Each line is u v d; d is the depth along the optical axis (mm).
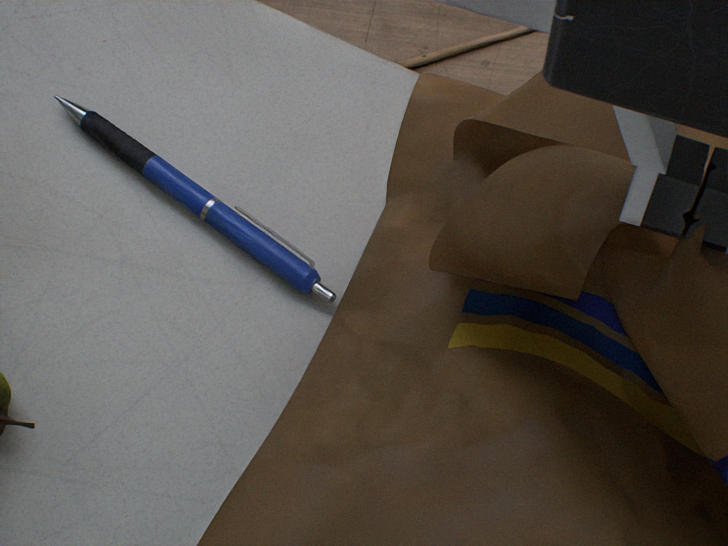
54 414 435
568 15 164
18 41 502
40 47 500
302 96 485
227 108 484
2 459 429
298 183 469
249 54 494
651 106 174
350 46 493
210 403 434
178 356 442
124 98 488
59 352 445
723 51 159
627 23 161
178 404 434
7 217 468
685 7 155
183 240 461
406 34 807
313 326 444
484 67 794
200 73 491
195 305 450
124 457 427
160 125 482
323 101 483
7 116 487
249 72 490
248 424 430
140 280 455
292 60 492
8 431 433
